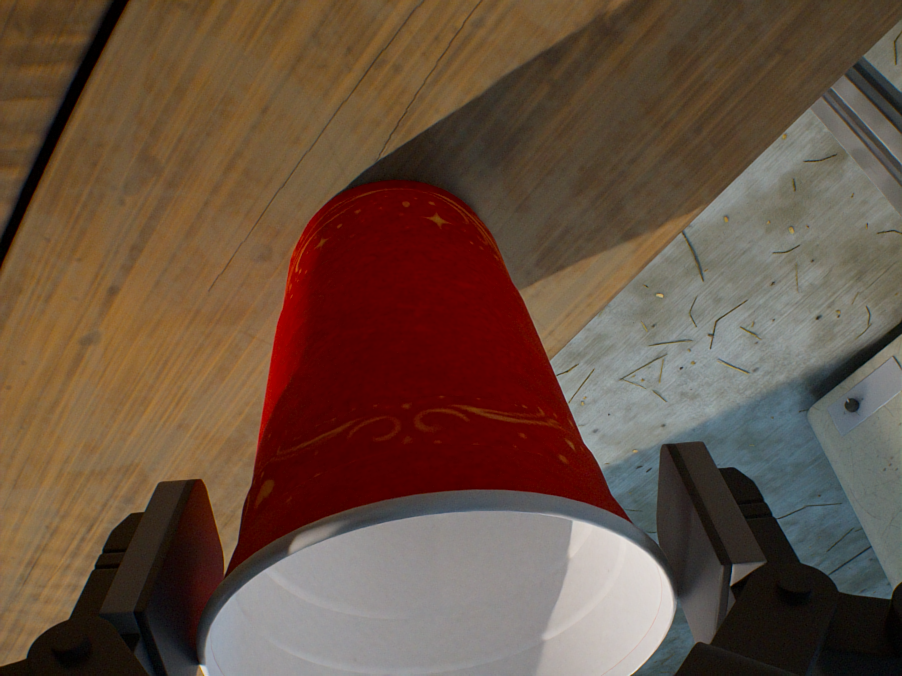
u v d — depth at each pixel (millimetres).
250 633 155
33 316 209
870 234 1339
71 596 296
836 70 195
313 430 139
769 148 1194
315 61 175
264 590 163
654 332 1425
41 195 186
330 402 143
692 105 197
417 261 170
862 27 187
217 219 199
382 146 193
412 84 183
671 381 1518
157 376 231
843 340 1510
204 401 240
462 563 193
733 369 1520
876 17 186
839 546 2033
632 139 202
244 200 197
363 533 194
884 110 522
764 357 1510
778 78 195
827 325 1476
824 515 1920
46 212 189
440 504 116
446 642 184
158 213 195
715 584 125
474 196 207
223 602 124
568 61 185
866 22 186
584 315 240
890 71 1125
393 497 119
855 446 1459
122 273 205
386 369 145
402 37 175
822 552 2039
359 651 177
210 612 126
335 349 153
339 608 179
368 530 195
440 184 203
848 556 2076
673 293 1368
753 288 1387
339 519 116
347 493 122
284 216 202
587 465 146
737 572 122
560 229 218
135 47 165
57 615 304
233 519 280
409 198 190
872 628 114
